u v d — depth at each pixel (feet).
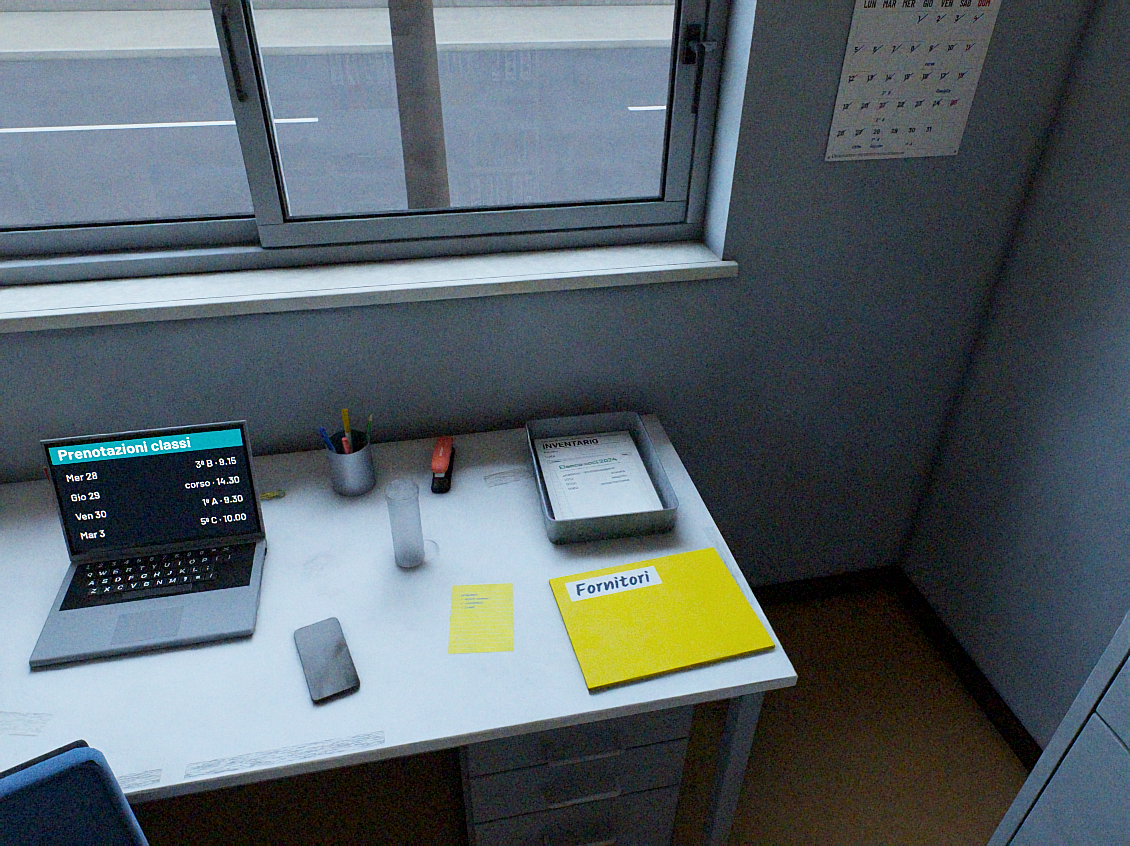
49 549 4.704
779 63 4.785
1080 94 5.166
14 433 5.086
